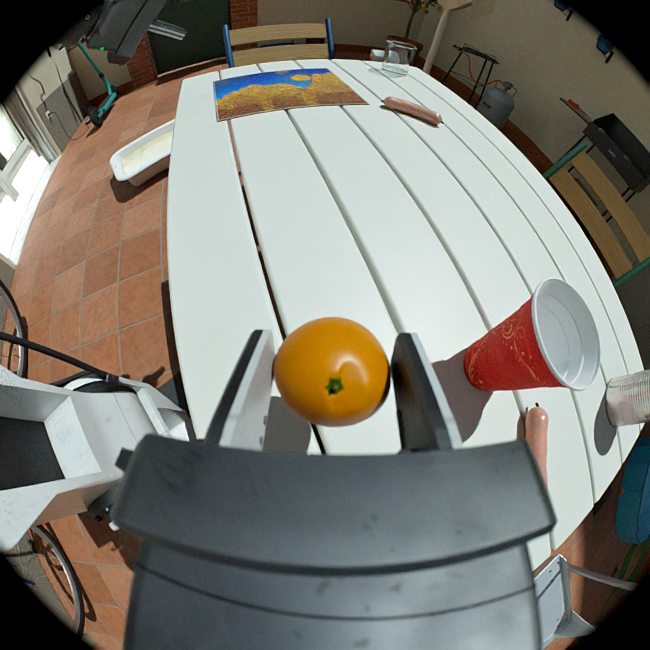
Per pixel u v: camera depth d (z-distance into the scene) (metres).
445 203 0.299
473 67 1.828
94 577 0.488
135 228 1.058
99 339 0.864
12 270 0.858
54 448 0.148
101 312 0.902
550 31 0.756
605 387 0.242
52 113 0.951
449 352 0.232
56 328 0.841
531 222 0.321
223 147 0.297
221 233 0.248
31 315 0.830
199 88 0.374
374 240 0.263
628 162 0.774
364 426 0.203
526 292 0.269
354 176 0.295
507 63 1.434
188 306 0.219
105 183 1.155
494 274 0.270
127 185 1.155
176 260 0.233
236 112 0.331
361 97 0.384
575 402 0.233
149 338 0.900
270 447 0.190
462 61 1.893
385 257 0.258
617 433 0.224
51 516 0.106
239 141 0.304
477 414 0.215
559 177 0.548
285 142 0.309
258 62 0.639
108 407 0.220
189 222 0.249
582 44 0.596
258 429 0.087
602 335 0.271
